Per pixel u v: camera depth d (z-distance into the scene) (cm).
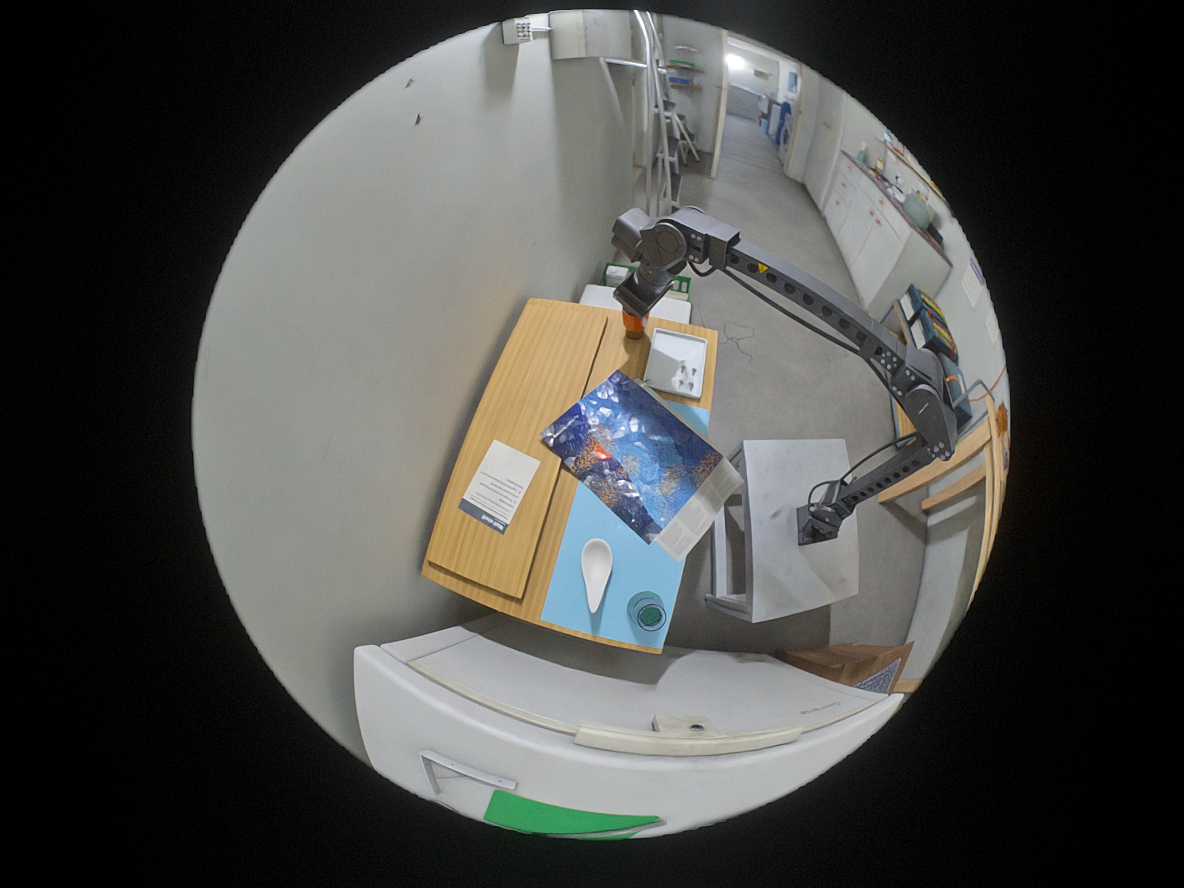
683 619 100.7
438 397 53.7
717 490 59.4
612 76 73.7
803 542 63.9
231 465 13.6
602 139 94.2
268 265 13.9
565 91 53.0
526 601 51.1
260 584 15.2
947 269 75.6
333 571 30.8
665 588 51.3
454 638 50.5
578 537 55.5
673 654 82.2
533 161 58.0
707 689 51.7
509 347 70.0
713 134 229.8
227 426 12.9
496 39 17.8
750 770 17.7
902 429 112.2
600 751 23.6
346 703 23.5
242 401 15.2
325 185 16.3
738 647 94.1
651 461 60.3
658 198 158.3
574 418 62.6
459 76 21.8
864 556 101.7
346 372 31.5
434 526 56.7
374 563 40.6
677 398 65.5
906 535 101.2
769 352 143.3
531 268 77.2
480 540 53.9
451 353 54.5
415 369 45.7
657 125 205.0
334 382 29.8
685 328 72.6
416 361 45.4
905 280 110.6
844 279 169.0
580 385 65.4
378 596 41.1
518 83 35.8
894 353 26.1
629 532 55.5
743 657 82.7
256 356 16.4
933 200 56.1
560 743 24.1
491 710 28.2
